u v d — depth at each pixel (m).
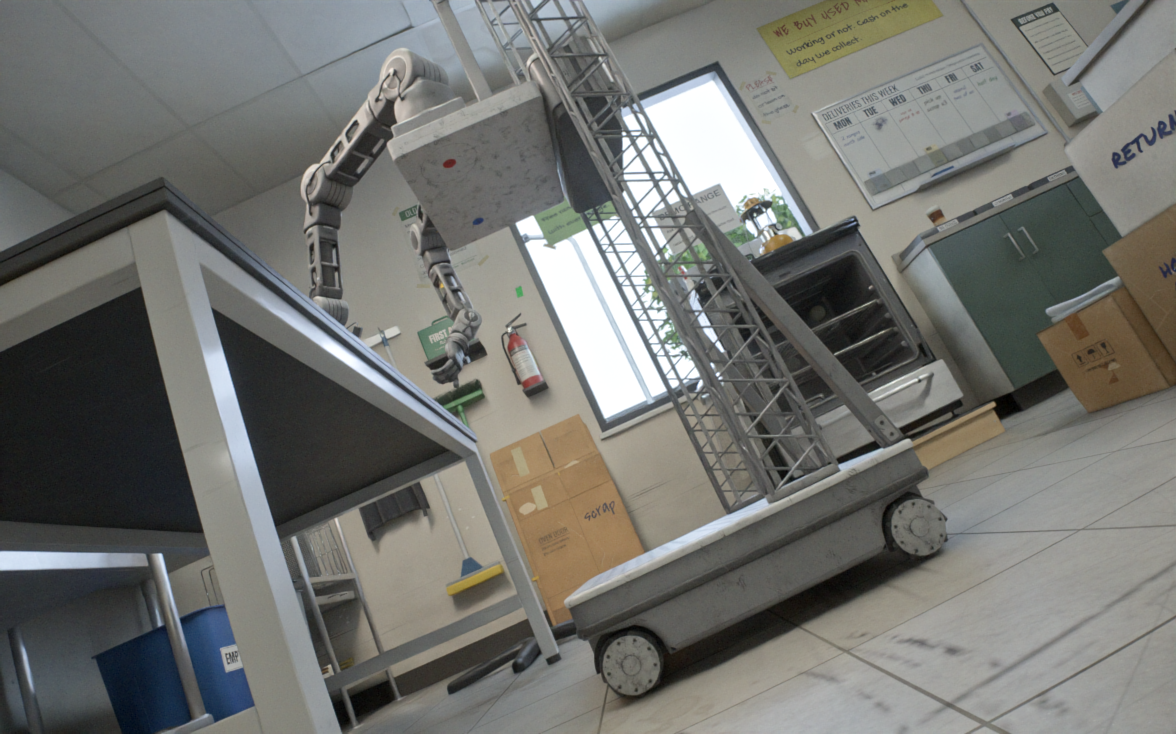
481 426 3.337
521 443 3.264
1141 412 1.354
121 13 2.472
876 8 3.805
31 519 1.179
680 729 0.759
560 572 2.954
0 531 1.112
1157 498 0.740
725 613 0.999
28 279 0.631
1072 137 3.524
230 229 3.722
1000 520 1.041
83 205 3.247
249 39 2.845
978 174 3.503
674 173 1.202
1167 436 1.018
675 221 1.236
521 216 1.739
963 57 3.678
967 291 2.997
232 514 0.562
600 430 3.292
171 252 0.631
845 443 2.505
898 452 1.039
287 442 1.396
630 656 1.006
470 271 3.552
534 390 3.287
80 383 0.854
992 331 2.943
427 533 3.221
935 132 3.569
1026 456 1.564
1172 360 1.495
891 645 0.708
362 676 1.893
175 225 0.654
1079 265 2.992
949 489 1.656
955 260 3.038
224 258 0.746
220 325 0.882
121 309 0.756
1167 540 0.600
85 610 2.317
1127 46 1.728
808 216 3.521
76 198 3.187
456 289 1.949
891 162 3.540
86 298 0.647
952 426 2.415
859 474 1.037
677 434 3.262
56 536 1.238
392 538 3.226
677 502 3.181
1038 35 3.694
